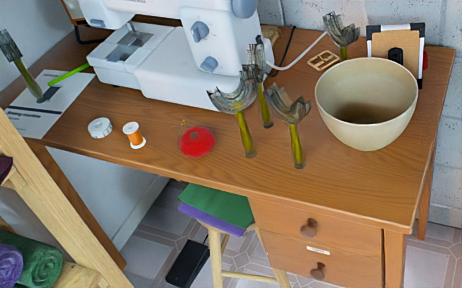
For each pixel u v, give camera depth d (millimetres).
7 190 1197
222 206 1185
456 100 1256
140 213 1721
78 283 1000
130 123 950
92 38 1266
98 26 992
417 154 903
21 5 1156
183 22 906
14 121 1041
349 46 1162
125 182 1631
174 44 1069
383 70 938
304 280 1527
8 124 759
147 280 1557
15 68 1168
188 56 1033
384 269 1032
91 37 1270
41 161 1205
